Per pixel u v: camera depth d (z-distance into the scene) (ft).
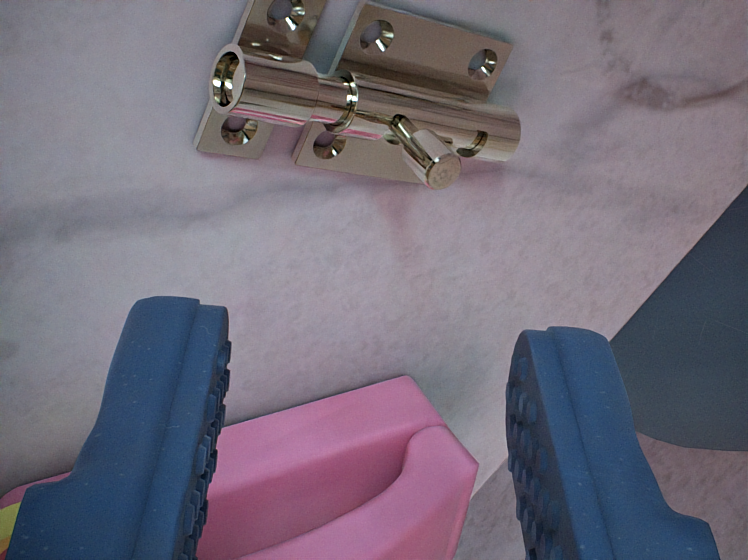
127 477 0.327
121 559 0.300
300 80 0.637
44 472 0.769
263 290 0.780
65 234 0.664
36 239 0.655
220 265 0.745
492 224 0.874
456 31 0.725
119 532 0.307
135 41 0.615
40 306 0.685
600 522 0.344
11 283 0.664
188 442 0.349
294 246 0.772
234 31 0.646
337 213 0.776
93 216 0.668
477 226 0.865
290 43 0.661
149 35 0.618
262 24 0.643
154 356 0.384
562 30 0.790
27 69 0.591
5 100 0.594
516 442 0.429
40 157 0.625
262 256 0.761
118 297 0.714
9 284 0.664
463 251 0.874
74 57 0.601
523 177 0.861
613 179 0.925
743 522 2.416
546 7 0.769
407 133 0.678
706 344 1.455
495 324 0.954
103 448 0.340
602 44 0.821
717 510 2.459
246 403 0.840
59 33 0.589
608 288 1.016
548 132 0.846
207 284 0.749
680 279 1.391
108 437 0.345
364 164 0.750
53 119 0.616
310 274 0.796
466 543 2.808
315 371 0.862
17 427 0.732
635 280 1.033
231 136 0.682
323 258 0.794
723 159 0.995
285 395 0.859
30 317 0.686
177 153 0.674
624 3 0.809
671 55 0.872
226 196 0.714
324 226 0.776
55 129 0.620
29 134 0.614
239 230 0.736
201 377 0.380
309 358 0.849
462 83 0.755
